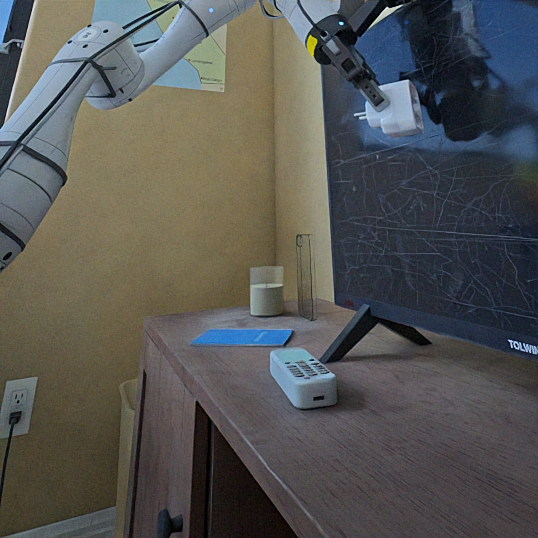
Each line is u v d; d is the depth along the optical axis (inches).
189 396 20.68
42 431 41.83
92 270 48.50
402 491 11.36
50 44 55.75
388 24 26.51
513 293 16.55
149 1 64.05
